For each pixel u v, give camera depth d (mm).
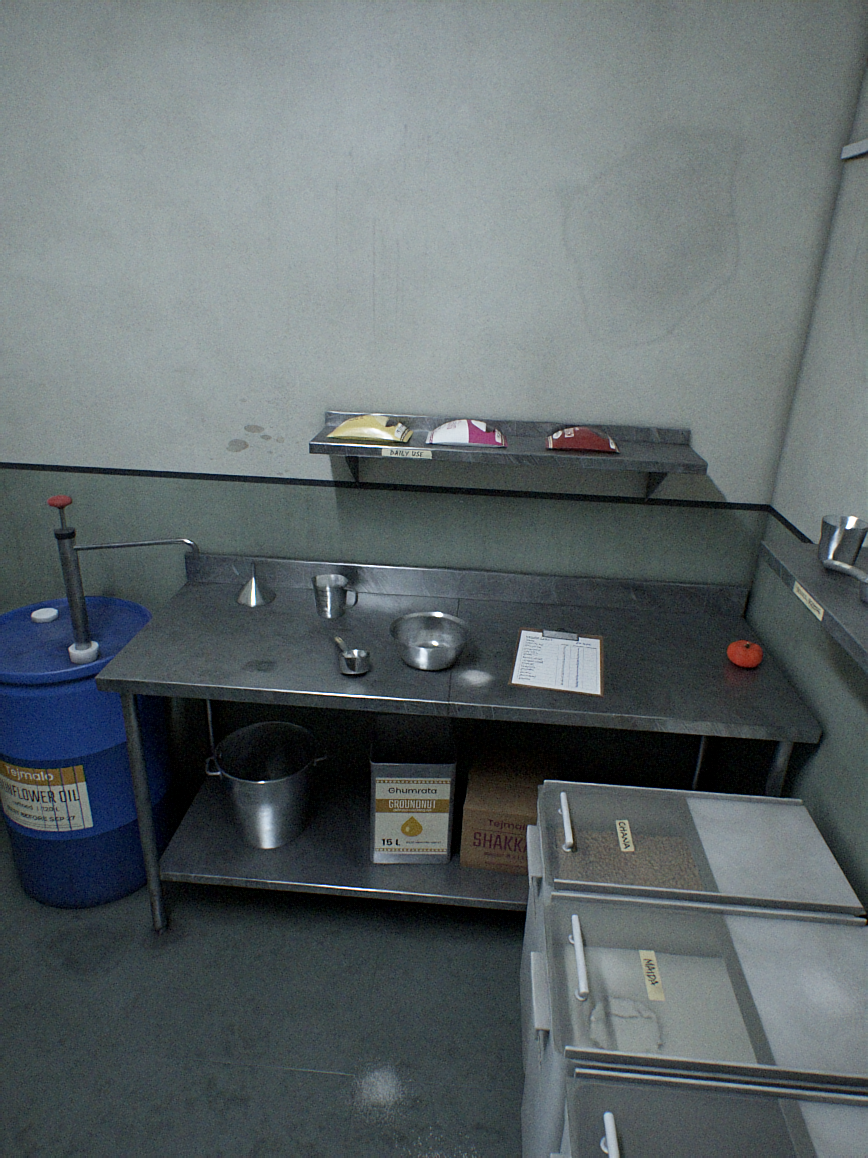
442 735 2228
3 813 2174
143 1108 1700
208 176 1890
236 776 2246
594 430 1933
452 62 1757
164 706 2519
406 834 2079
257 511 2225
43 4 1775
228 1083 1758
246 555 2283
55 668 1959
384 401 2073
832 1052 1160
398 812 2048
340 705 1750
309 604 2186
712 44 1706
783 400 1992
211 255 1961
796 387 1969
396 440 1921
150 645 1924
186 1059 1807
